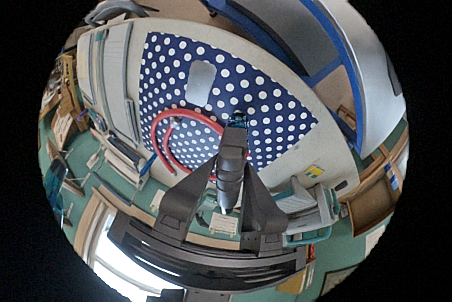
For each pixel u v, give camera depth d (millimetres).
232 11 309
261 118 182
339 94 563
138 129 280
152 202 478
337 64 313
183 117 215
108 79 155
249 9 242
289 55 408
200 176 81
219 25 504
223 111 189
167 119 228
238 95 165
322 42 235
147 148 336
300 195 222
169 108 207
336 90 557
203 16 454
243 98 166
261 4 207
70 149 237
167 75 159
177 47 124
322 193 235
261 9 229
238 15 323
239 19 341
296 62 404
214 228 532
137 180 391
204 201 390
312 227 206
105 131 363
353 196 340
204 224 316
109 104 214
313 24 188
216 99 177
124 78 161
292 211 317
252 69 133
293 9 173
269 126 189
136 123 264
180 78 161
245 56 124
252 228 79
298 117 162
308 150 203
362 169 429
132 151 377
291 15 204
